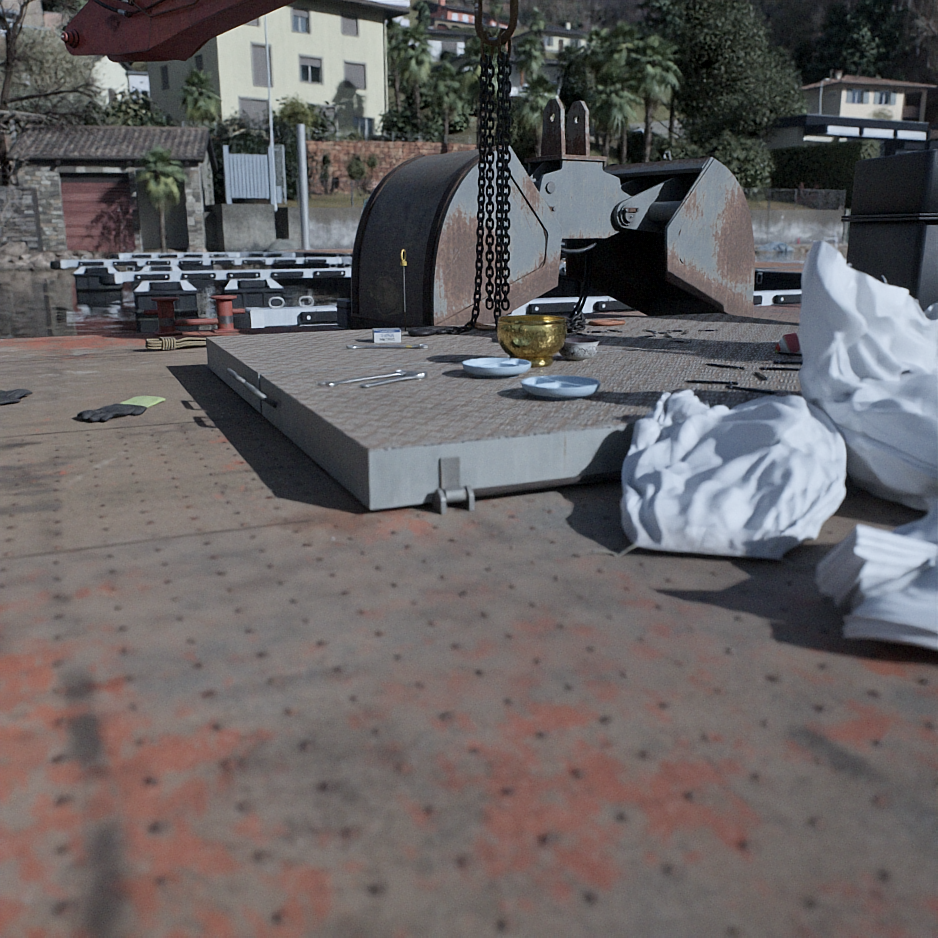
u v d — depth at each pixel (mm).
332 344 3239
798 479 1563
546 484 1828
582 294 5152
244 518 1719
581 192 4529
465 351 3042
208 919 719
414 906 732
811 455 1611
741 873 769
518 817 843
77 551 1544
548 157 4489
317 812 851
